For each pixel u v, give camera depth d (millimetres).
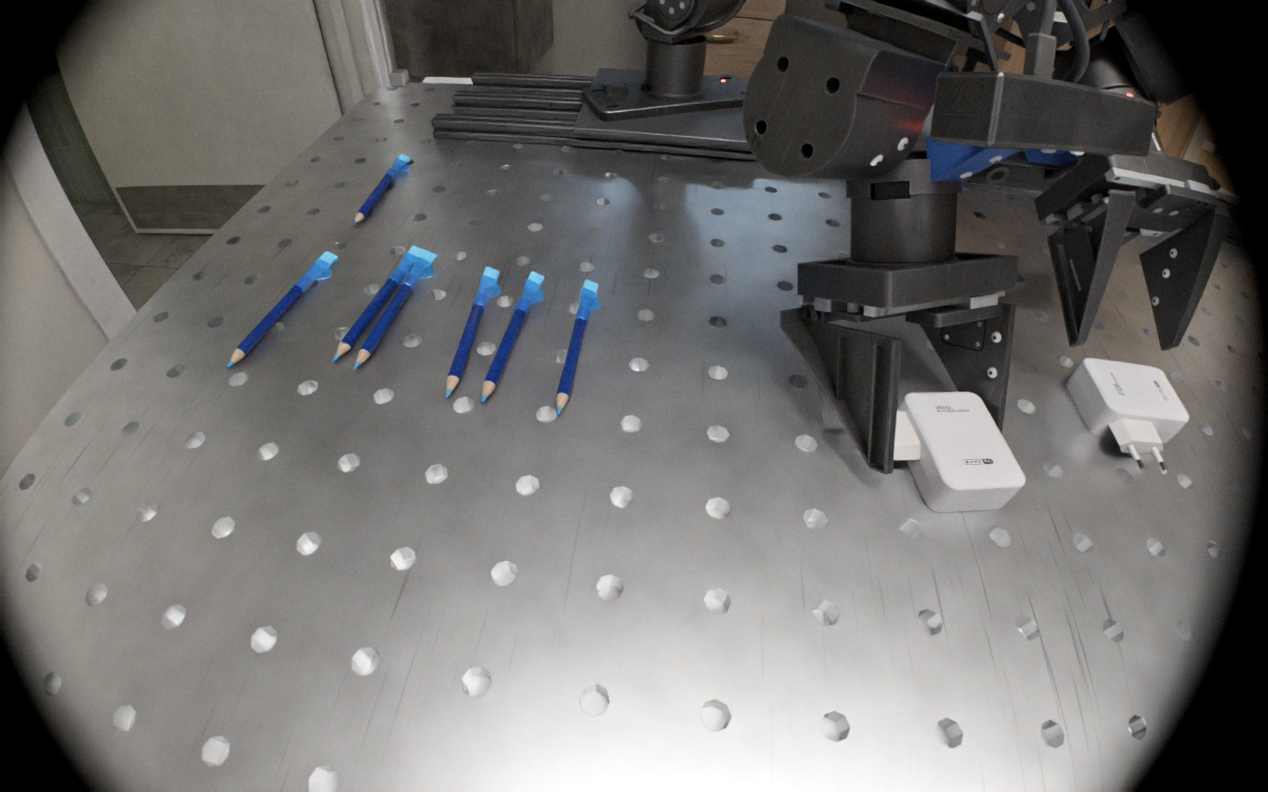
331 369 358
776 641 250
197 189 1722
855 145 230
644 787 211
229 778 203
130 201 1767
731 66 1714
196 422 326
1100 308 424
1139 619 252
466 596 262
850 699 233
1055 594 263
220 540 275
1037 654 243
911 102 236
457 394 346
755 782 212
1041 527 290
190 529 278
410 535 282
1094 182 309
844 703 232
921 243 284
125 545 270
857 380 303
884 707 230
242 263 436
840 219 496
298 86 1462
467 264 437
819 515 299
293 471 305
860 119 221
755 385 357
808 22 227
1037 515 295
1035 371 372
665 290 420
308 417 331
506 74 673
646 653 246
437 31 1482
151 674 228
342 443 319
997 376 311
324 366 360
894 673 240
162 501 289
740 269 440
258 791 201
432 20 1462
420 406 339
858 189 294
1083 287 331
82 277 747
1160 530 286
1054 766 209
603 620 256
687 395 350
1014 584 268
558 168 547
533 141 580
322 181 527
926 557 278
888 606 261
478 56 1520
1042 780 206
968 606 261
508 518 290
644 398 347
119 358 362
